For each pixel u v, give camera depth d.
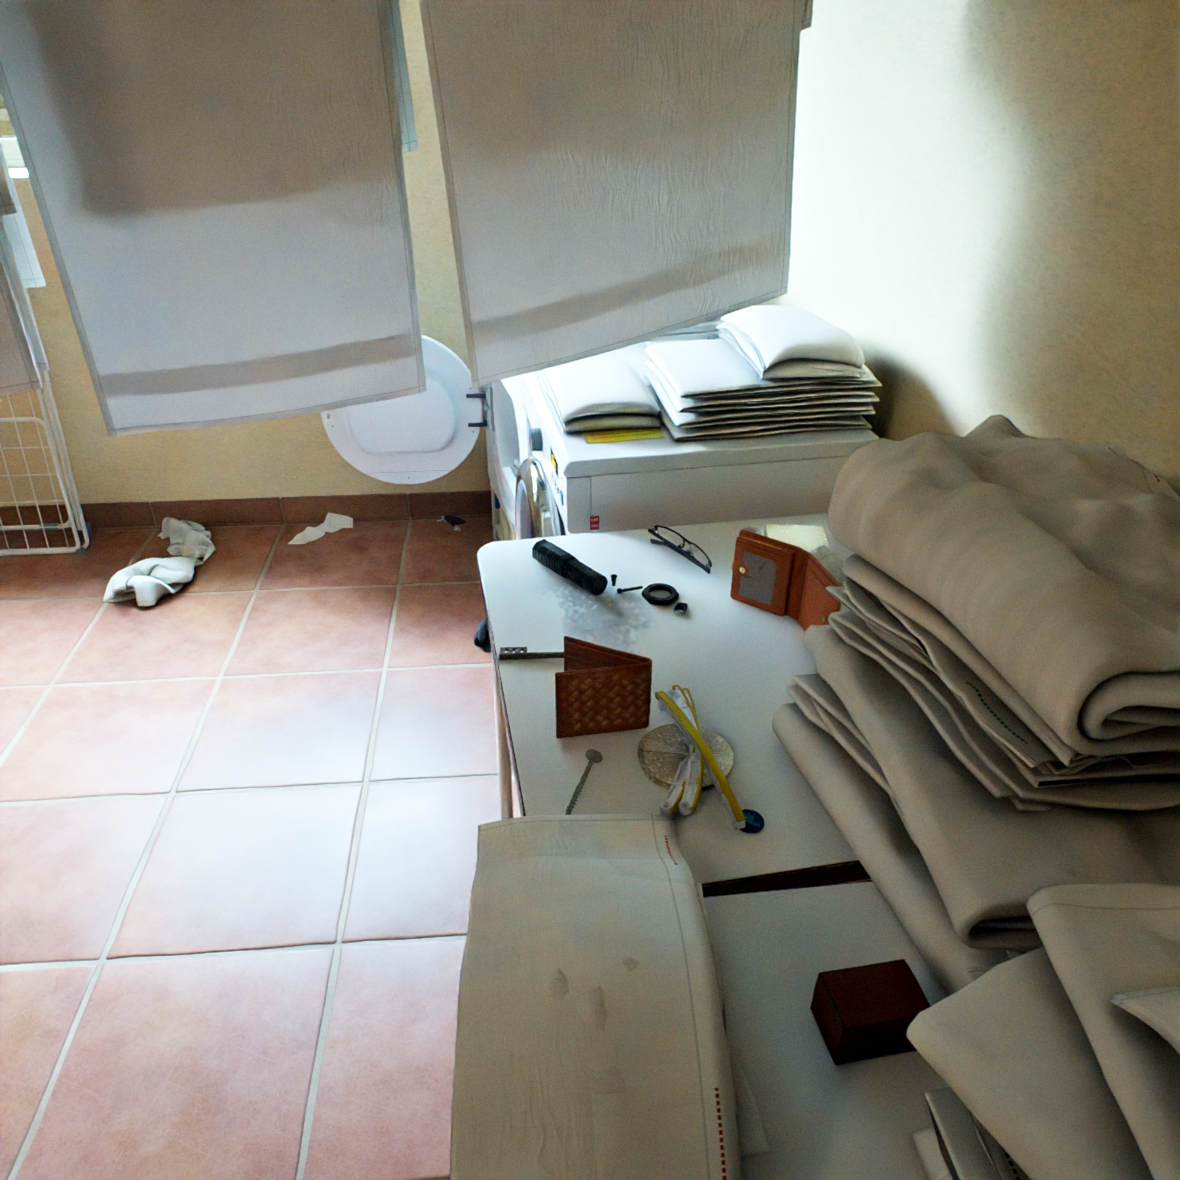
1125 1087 0.495
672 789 0.965
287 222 1.364
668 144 1.321
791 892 0.874
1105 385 1.093
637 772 1.012
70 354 2.742
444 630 2.545
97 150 1.305
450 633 2.532
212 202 1.347
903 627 0.872
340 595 2.696
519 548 1.438
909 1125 0.690
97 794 2.002
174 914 1.735
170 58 1.249
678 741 1.042
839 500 0.896
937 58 1.363
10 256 1.377
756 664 1.182
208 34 1.235
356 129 1.301
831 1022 0.728
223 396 1.502
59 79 1.257
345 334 1.460
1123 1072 0.499
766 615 1.280
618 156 1.324
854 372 1.498
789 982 0.792
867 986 0.732
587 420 1.543
